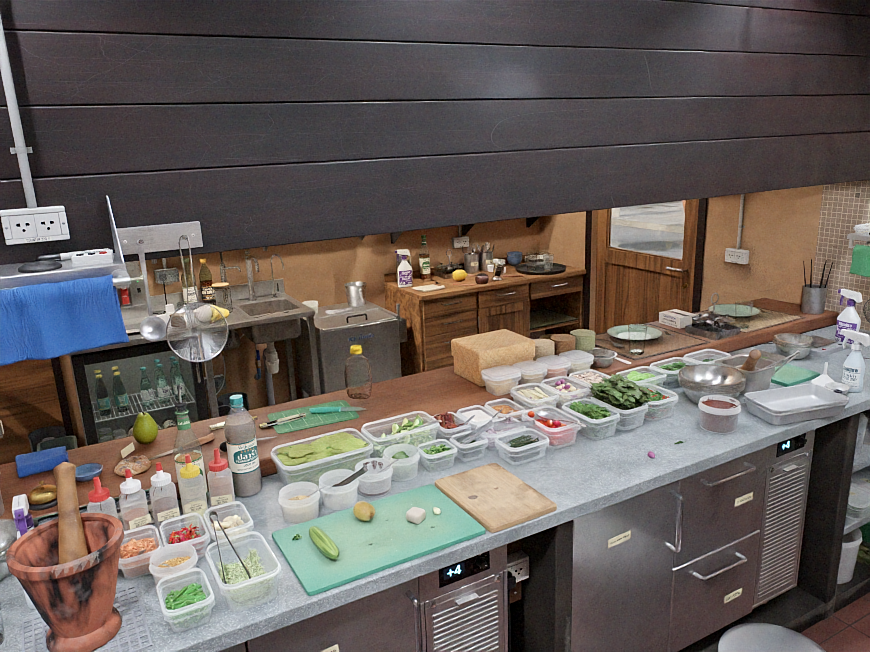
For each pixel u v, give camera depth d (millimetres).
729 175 2552
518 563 1978
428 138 1957
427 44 1894
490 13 1966
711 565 2247
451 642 1776
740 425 2231
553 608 1895
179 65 1606
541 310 5138
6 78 1410
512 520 1711
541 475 1958
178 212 1647
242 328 3992
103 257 1452
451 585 1737
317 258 4368
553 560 1856
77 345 1385
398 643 1675
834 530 2541
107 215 1574
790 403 2351
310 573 1538
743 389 2464
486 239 4958
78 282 1365
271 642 1501
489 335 2638
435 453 2015
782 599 2651
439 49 1914
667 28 2294
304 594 1487
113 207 1576
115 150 1580
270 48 1696
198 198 1662
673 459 2022
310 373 4208
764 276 3592
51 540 1391
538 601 1956
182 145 1647
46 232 1489
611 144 2286
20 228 1464
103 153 1569
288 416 2256
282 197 1760
